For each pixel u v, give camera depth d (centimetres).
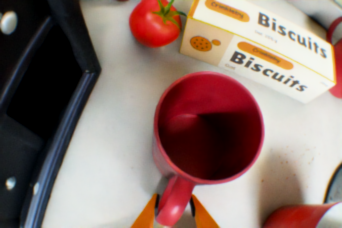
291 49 22.0
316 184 24.4
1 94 12.6
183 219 22.0
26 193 19.1
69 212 20.9
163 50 28.3
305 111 27.7
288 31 22.9
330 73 21.8
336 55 25.7
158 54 28.0
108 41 28.1
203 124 25.2
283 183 24.2
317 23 34.3
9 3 10.5
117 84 26.2
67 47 19.6
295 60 21.6
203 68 28.0
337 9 28.9
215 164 23.9
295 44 22.4
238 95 17.7
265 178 24.2
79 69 23.6
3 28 9.5
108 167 23.1
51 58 23.2
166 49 28.4
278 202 23.4
